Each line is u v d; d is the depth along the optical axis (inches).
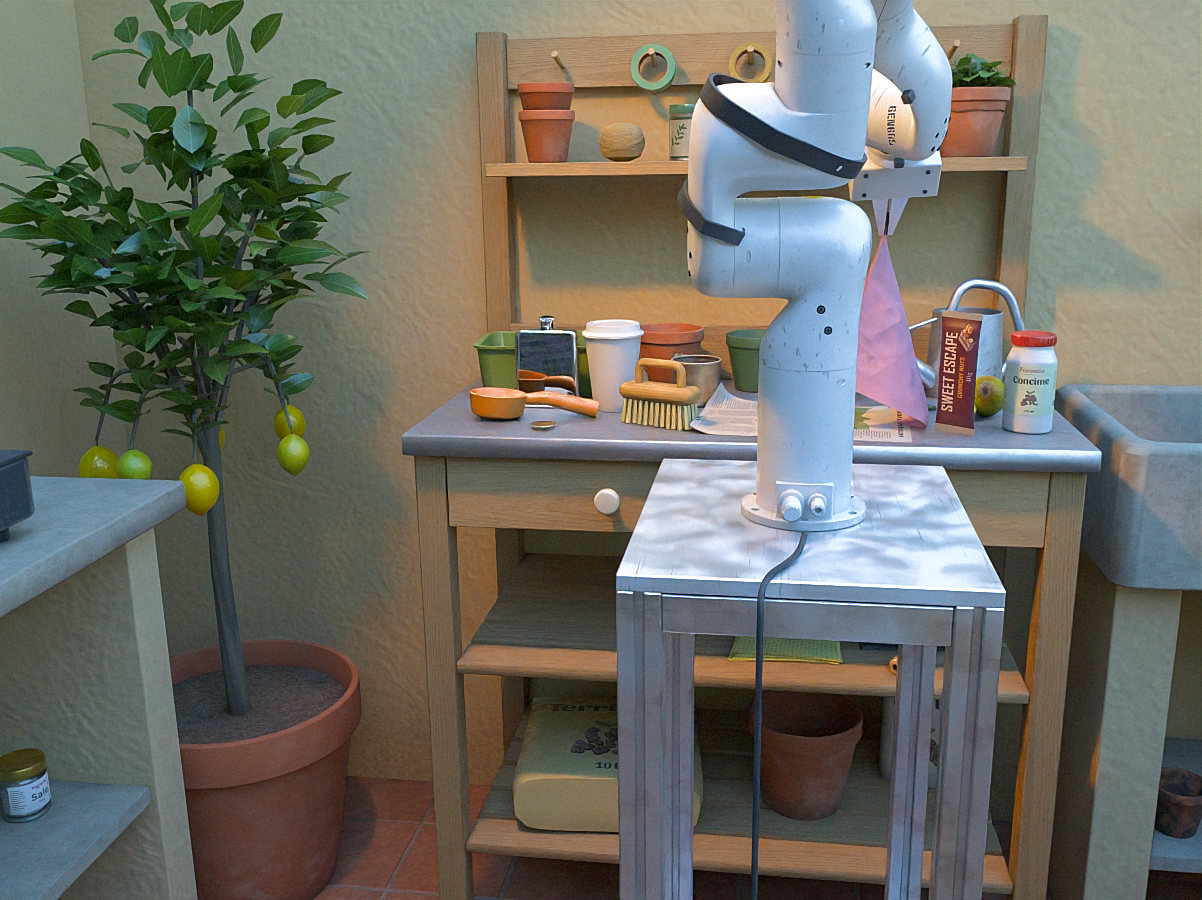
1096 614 65.83
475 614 85.33
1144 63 69.39
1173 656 62.82
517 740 80.54
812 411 42.39
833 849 66.98
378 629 86.85
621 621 39.27
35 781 57.80
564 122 69.69
